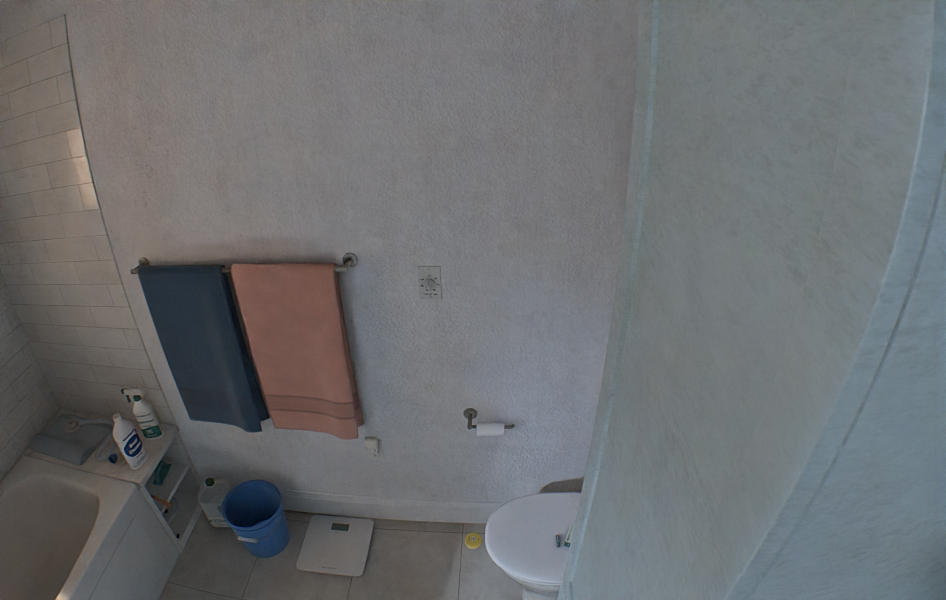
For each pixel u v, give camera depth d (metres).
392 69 1.282
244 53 1.267
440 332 1.676
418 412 1.853
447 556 1.992
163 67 1.284
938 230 0.157
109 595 1.395
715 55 0.346
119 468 1.737
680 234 0.453
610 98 1.284
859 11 0.164
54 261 1.626
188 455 2.087
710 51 0.354
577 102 1.297
